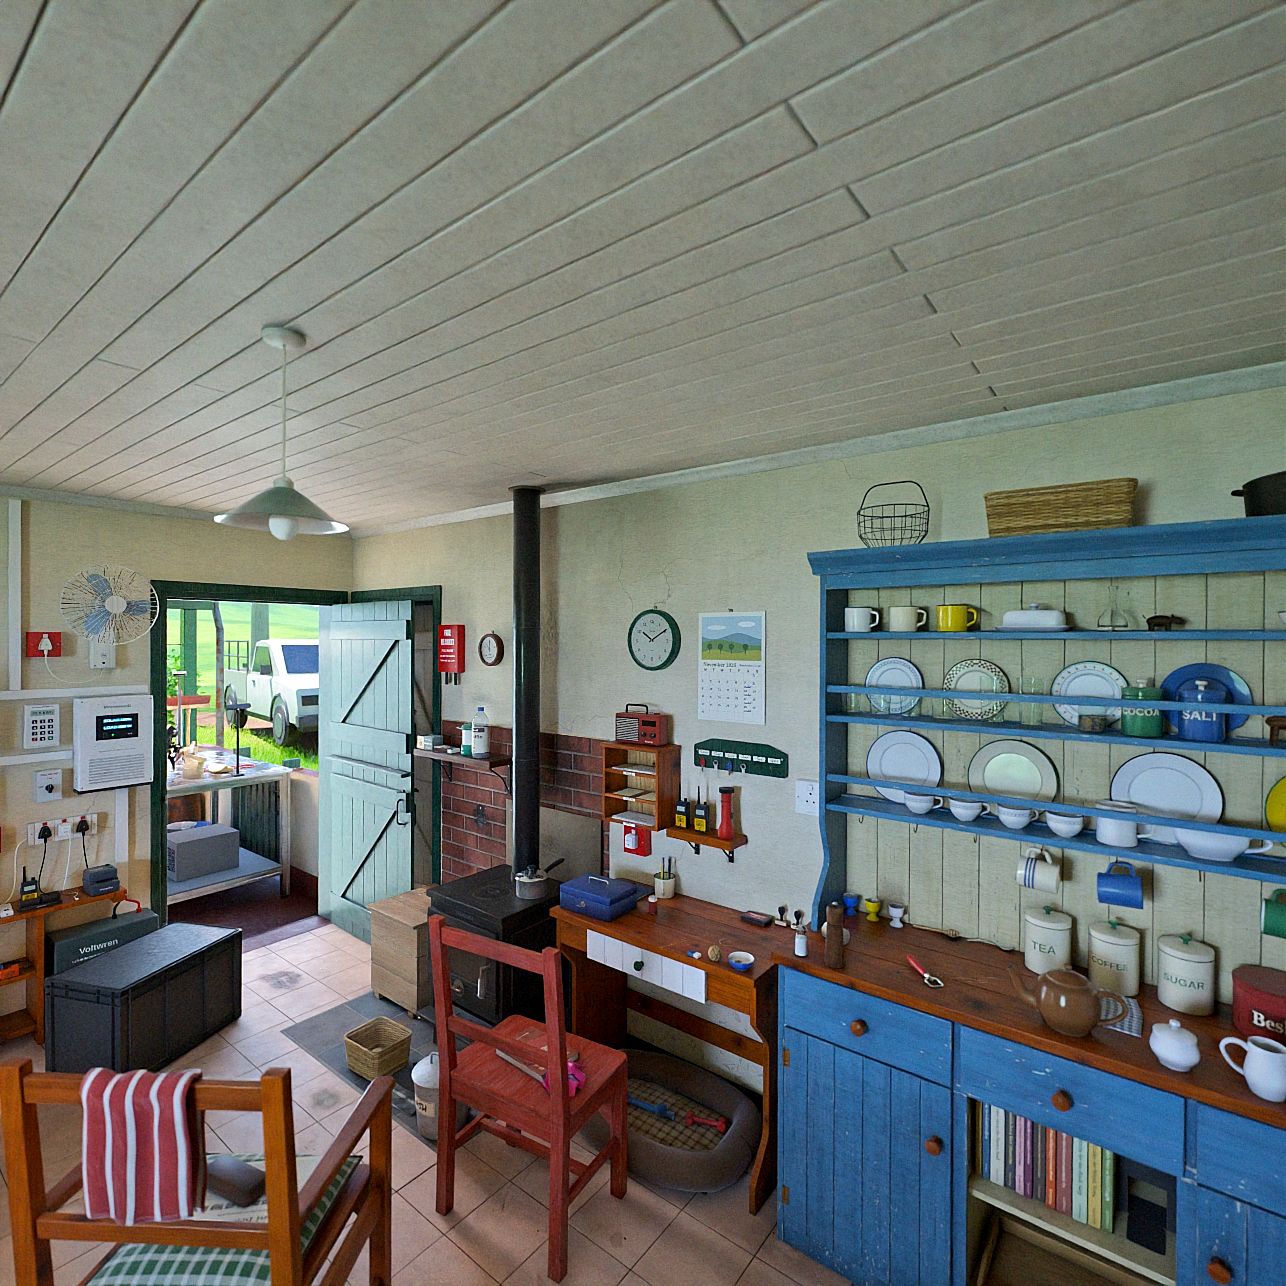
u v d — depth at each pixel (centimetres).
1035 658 201.3
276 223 112.1
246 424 218.0
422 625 423.2
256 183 102.2
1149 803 183.7
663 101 86.3
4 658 309.0
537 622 309.5
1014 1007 173.0
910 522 224.9
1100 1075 153.5
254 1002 337.5
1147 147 94.0
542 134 92.1
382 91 84.9
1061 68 81.1
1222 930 175.5
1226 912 175.0
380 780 390.4
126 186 103.0
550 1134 195.0
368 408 202.3
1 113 88.9
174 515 360.3
